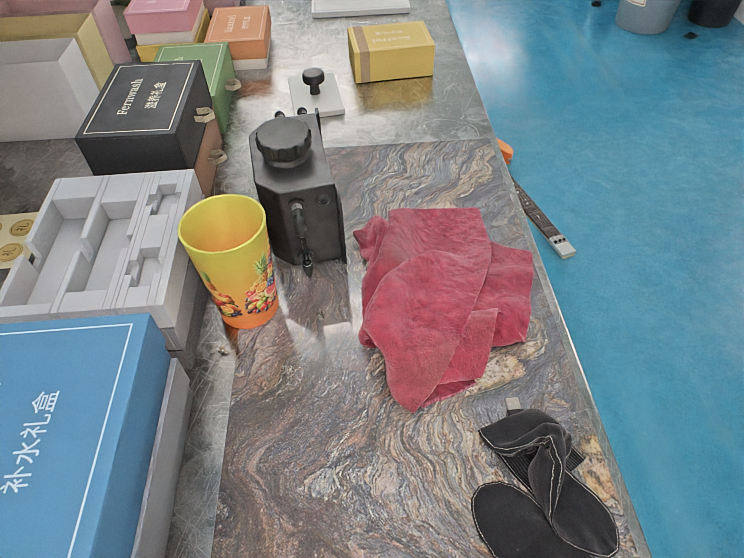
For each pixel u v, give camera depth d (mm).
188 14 851
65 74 728
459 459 458
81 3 879
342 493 442
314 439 474
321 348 538
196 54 831
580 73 2379
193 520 433
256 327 557
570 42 2574
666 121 2113
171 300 474
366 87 873
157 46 881
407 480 448
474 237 616
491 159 734
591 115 2157
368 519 428
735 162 1929
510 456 444
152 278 491
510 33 2657
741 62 2398
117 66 680
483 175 711
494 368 516
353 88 872
